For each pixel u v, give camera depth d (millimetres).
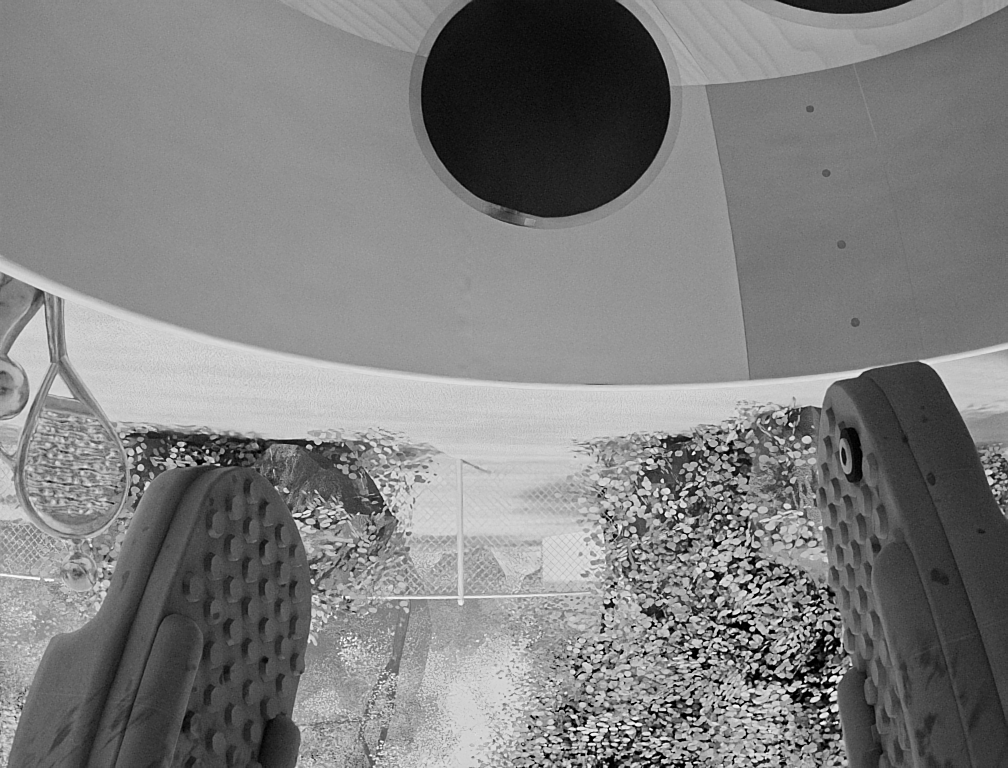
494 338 184
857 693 63
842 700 64
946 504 51
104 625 64
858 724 61
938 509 51
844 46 181
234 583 77
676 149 203
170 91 140
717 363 187
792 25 176
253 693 76
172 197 139
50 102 110
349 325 168
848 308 179
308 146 169
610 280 194
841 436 66
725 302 190
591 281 193
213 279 146
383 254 176
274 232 159
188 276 141
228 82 154
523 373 184
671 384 187
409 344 175
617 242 197
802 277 186
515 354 184
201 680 67
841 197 185
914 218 172
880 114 181
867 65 185
